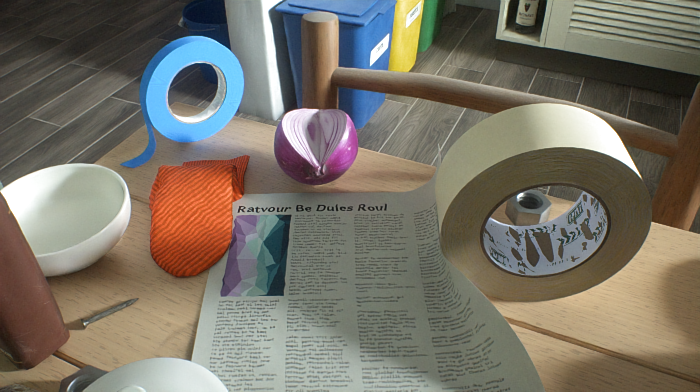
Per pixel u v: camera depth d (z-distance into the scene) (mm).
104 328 402
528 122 357
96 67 2367
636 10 1976
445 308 411
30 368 374
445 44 2483
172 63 518
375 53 1873
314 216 488
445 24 2642
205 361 379
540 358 379
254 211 494
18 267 335
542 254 412
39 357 374
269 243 464
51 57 2446
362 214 489
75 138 1968
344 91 1891
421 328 399
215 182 492
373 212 491
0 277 328
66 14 2805
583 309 410
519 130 354
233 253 456
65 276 440
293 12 1776
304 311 411
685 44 1967
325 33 550
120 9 2837
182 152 563
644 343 386
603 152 336
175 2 2894
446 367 374
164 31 2626
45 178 483
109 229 427
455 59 2375
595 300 416
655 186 1731
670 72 2099
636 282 428
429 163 1832
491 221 429
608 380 365
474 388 362
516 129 356
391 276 436
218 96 576
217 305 415
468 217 370
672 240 461
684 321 400
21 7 2894
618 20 2023
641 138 488
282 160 490
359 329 398
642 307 410
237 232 474
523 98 527
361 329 398
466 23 2648
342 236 469
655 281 428
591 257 385
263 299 420
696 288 422
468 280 379
